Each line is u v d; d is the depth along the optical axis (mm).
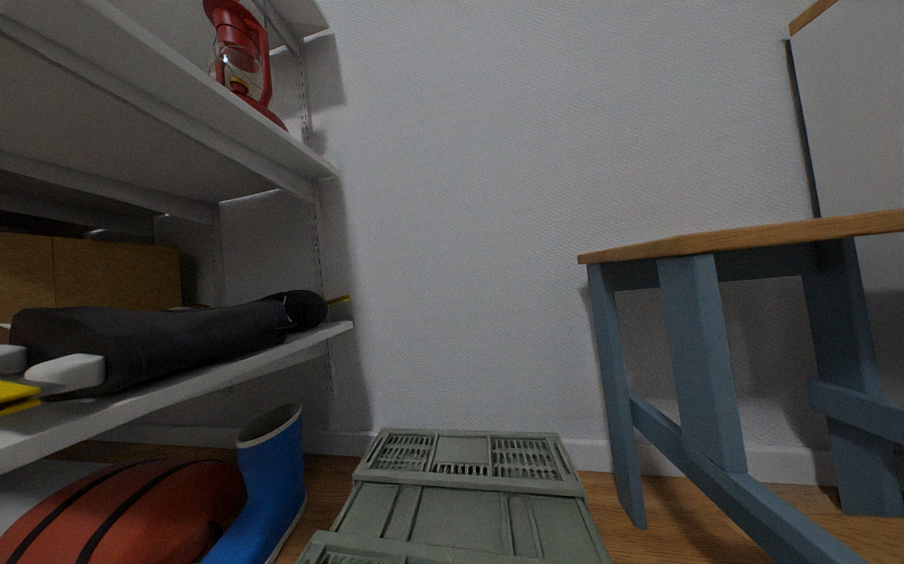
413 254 483
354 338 510
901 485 317
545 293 428
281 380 549
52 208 484
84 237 694
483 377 450
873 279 298
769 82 362
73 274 417
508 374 440
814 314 304
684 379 203
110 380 178
